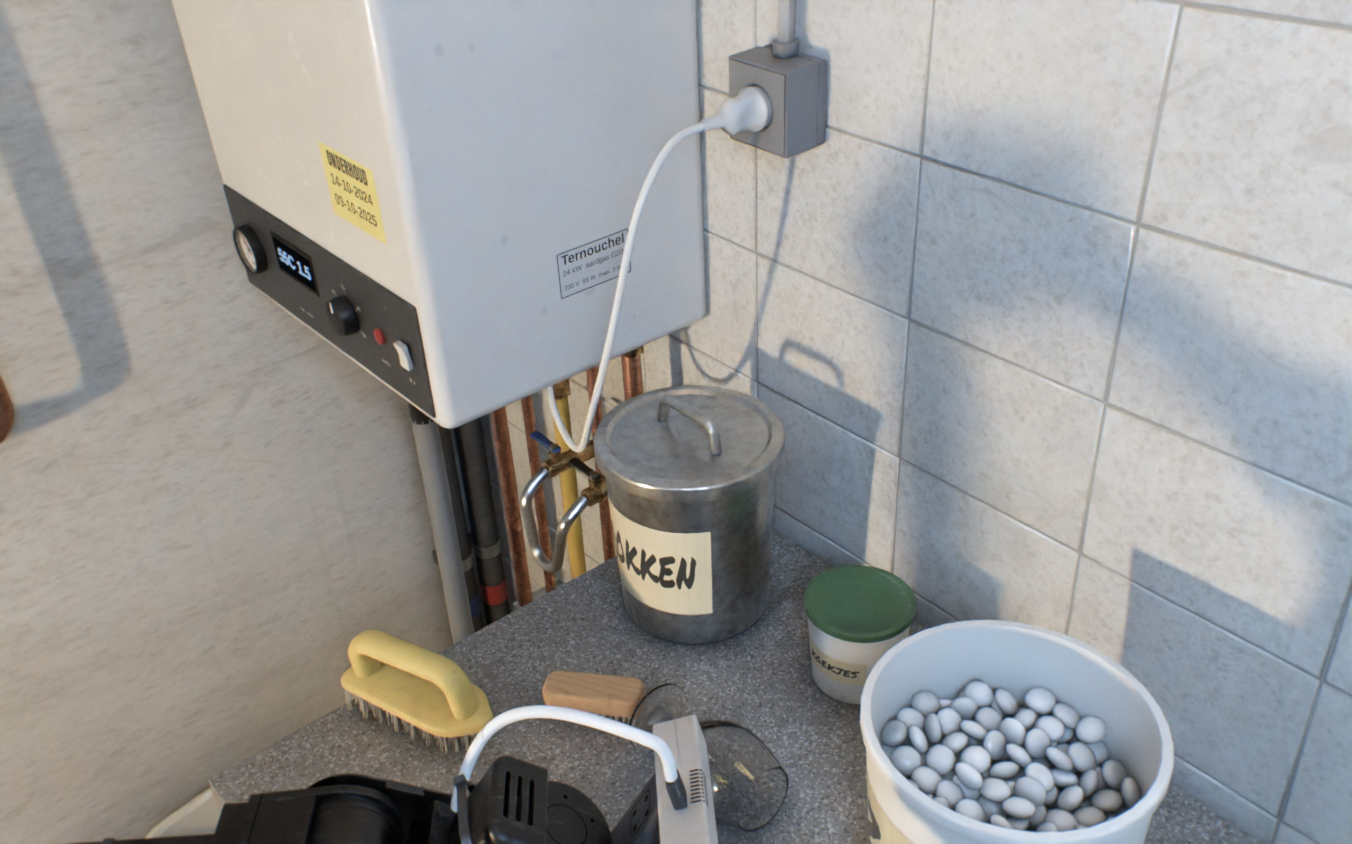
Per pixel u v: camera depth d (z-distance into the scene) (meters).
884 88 1.067
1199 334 0.928
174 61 1.487
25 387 1.530
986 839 0.818
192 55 1.331
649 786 0.670
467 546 2.015
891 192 1.105
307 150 1.199
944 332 1.121
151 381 1.623
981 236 1.046
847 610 1.157
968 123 1.013
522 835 0.635
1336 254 0.832
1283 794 1.039
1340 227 0.824
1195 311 0.923
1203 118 0.864
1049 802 0.922
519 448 1.905
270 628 1.899
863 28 1.060
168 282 1.585
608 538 1.627
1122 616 1.092
